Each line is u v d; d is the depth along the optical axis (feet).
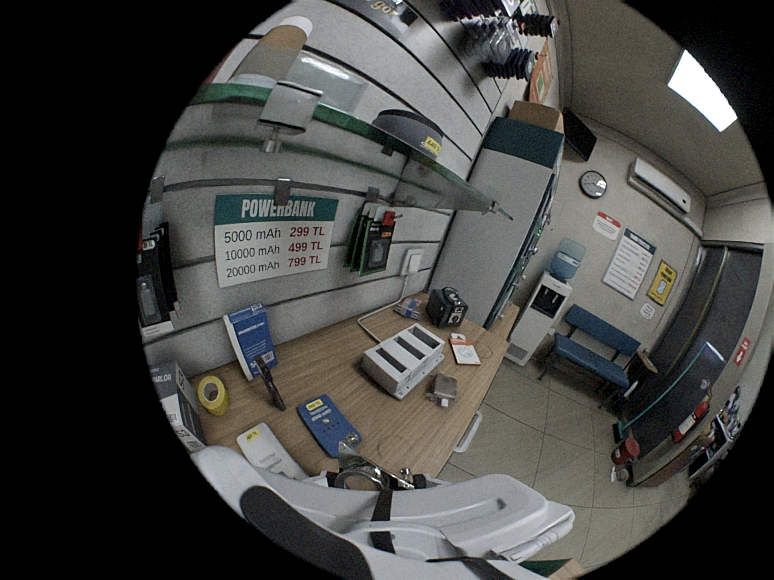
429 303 1.993
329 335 1.201
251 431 0.325
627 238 5.062
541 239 6.464
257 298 0.671
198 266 0.299
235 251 0.478
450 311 1.807
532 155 1.766
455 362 1.501
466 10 0.390
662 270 4.520
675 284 4.278
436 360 1.392
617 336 5.359
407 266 1.805
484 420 3.870
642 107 2.260
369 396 0.936
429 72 0.839
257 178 0.458
